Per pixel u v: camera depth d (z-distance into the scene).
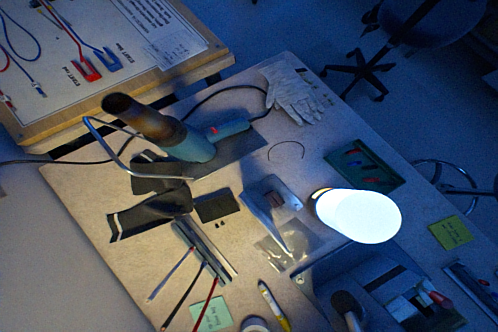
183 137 0.231
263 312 0.343
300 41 1.361
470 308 0.345
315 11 1.404
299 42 1.360
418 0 0.731
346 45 1.358
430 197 0.379
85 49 0.403
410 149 1.231
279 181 0.375
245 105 0.410
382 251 0.350
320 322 0.341
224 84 0.418
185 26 0.414
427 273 0.355
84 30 0.411
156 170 0.371
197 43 0.405
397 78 1.316
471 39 1.176
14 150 0.379
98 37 0.408
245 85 0.411
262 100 0.412
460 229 0.364
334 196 0.286
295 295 0.348
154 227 0.344
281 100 0.391
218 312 0.339
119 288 0.346
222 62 0.426
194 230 0.361
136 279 0.351
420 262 0.359
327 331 0.338
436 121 1.264
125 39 0.407
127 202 0.375
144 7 0.421
